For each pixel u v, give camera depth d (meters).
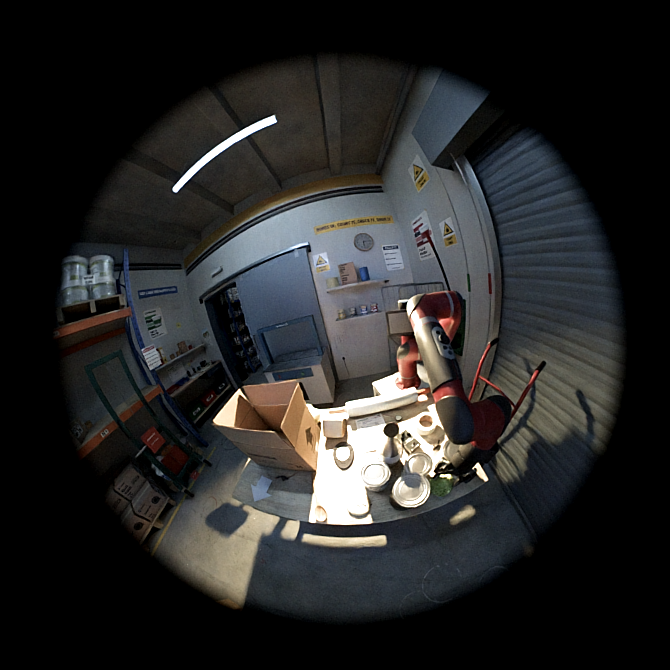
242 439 0.347
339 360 2.437
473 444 0.171
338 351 2.381
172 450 0.561
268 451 0.371
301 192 1.475
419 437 0.476
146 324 0.957
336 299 2.104
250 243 1.768
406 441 0.458
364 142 0.741
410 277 1.949
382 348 2.350
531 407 0.272
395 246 1.794
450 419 0.181
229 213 1.411
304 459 0.385
